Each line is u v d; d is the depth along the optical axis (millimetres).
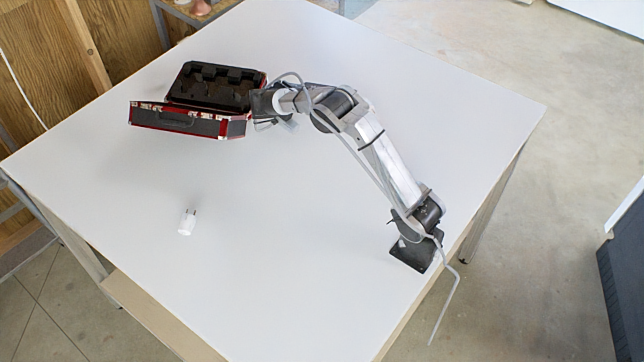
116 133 1365
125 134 1362
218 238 1160
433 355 1854
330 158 1308
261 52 1578
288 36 1628
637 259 1777
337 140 1347
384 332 1022
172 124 1191
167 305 1059
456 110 1417
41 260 2101
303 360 988
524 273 2060
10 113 1854
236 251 1139
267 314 1046
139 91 1468
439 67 1532
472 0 3273
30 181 1264
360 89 1472
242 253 1135
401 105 1430
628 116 2616
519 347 1872
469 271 2066
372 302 1062
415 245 1071
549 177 2368
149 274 1104
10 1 1557
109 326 1925
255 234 1166
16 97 1840
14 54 1754
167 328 1677
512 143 1340
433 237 1039
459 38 3025
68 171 1283
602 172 2386
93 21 1920
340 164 1296
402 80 1496
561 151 2468
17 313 1958
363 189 1246
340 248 1143
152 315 1705
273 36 1629
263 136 1357
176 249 1142
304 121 1391
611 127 2567
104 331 1913
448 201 1223
